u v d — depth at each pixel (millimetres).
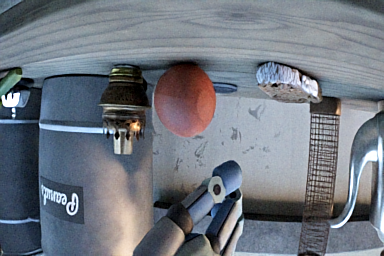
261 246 553
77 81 324
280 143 585
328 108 358
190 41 176
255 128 597
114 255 348
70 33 152
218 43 176
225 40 167
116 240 351
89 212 330
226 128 612
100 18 131
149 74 329
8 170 411
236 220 173
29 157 459
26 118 448
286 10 107
